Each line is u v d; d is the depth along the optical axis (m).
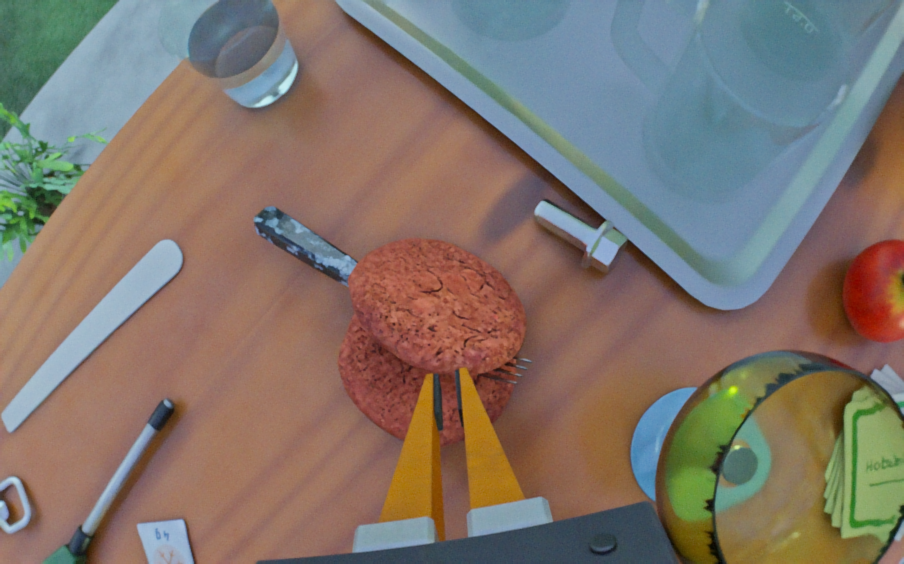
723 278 0.383
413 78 0.431
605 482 0.377
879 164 0.397
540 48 0.428
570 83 0.422
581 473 0.379
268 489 0.391
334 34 0.443
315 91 0.435
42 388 0.411
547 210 0.392
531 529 0.143
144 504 0.394
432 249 0.388
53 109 1.538
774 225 0.389
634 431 0.381
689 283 0.380
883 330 0.334
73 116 1.526
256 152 0.431
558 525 0.143
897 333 0.331
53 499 0.399
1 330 0.425
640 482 0.373
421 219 0.414
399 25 0.427
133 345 0.414
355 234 0.415
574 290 0.399
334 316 0.407
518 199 0.411
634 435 0.378
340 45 0.441
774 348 0.382
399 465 0.198
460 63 0.426
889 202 0.392
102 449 0.403
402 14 0.440
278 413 0.399
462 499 0.382
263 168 0.428
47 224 0.437
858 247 0.389
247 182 0.428
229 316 0.412
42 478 0.402
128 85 1.524
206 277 0.418
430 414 0.229
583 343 0.393
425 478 0.188
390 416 0.344
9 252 1.349
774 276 0.377
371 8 0.429
